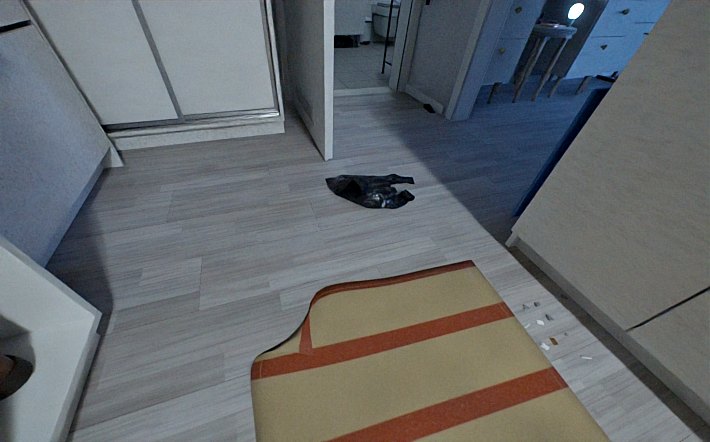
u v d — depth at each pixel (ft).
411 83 6.488
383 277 2.522
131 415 1.680
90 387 1.785
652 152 1.628
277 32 5.125
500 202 3.452
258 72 4.066
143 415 1.682
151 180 3.558
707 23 1.348
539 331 2.178
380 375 1.887
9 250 1.354
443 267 2.620
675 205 1.580
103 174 3.625
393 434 1.644
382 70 7.959
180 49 3.588
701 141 1.440
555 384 1.881
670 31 1.467
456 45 4.931
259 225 2.989
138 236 2.806
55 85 2.743
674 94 1.498
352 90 6.700
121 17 3.127
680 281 1.623
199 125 4.155
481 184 3.747
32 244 2.116
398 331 2.127
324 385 1.829
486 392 1.830
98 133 3.324
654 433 1.700
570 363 2.000
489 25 4.321
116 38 3.232
